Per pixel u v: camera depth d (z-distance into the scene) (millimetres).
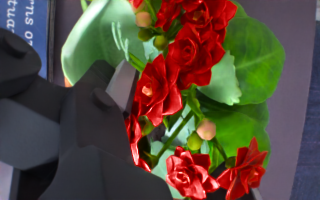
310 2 329
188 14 85
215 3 82
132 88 79
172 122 106
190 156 86
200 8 84
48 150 53
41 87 54
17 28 265
